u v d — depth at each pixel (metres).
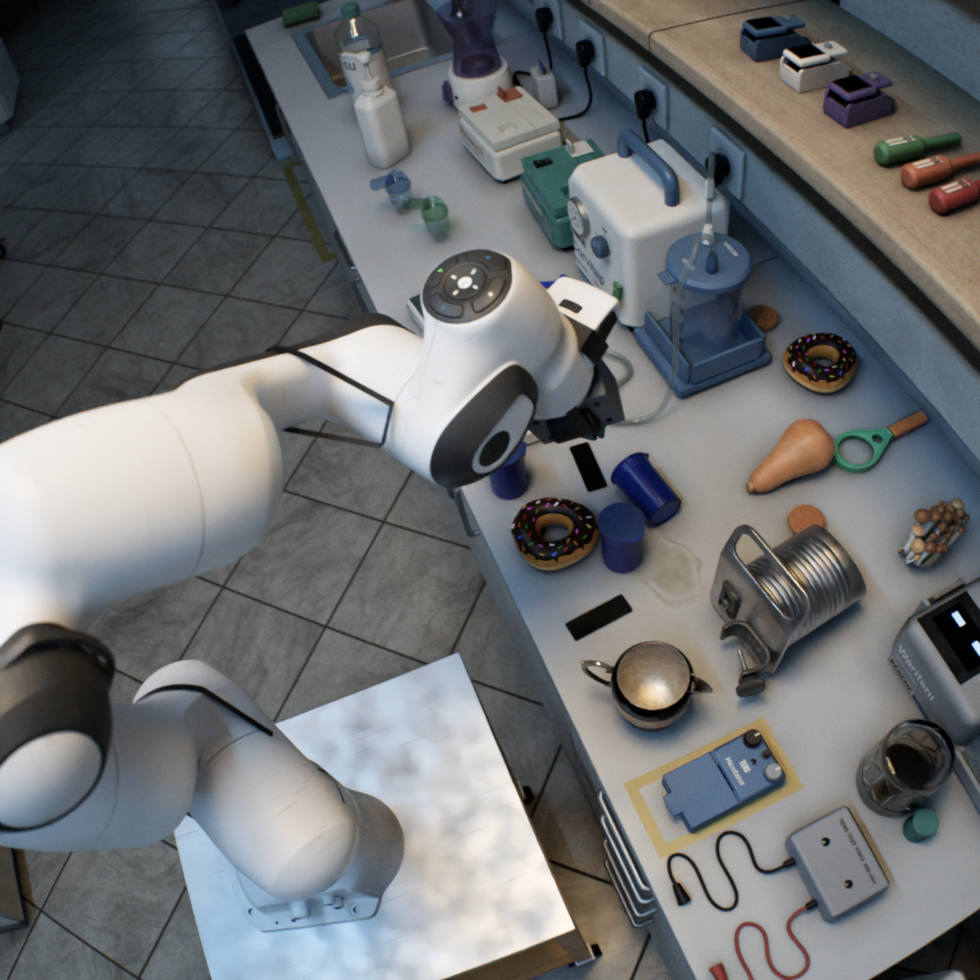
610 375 0.814
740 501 1.035
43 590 0.402
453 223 1.418
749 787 0.818
